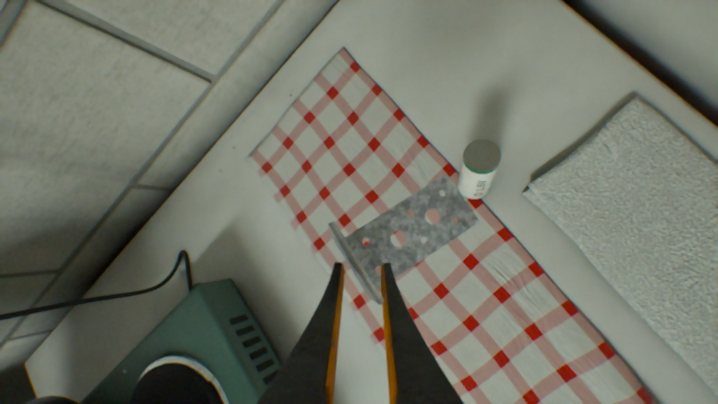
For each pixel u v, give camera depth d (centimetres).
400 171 43.0
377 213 43.9
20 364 74.0
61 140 41.2
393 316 13.7
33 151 40.3
